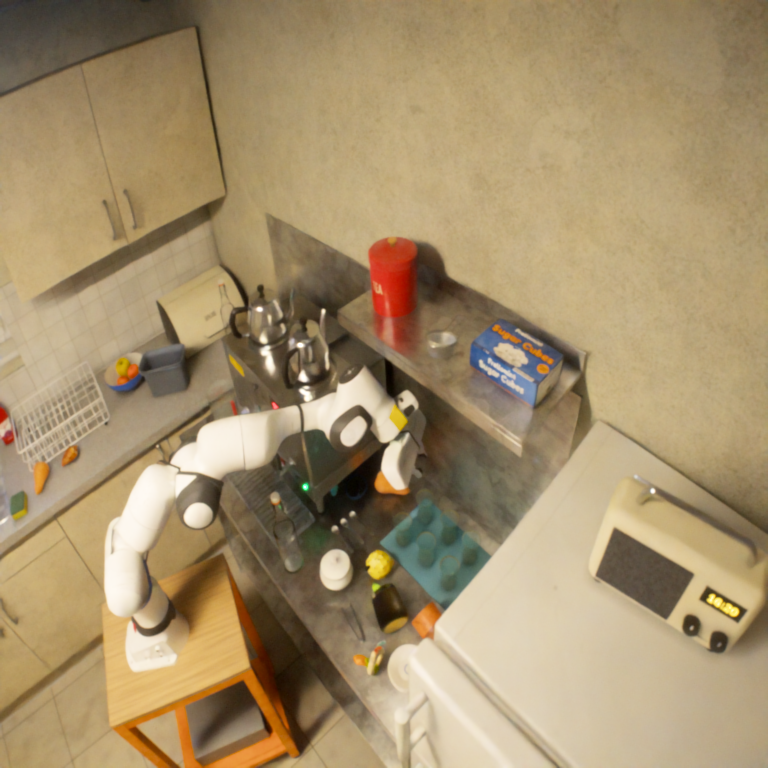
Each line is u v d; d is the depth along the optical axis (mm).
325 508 1637
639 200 747
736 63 533
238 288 2331
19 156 1412
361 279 1514
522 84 831
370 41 1076
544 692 623
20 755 1792
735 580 531
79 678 2077
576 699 608
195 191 1949
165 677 1311
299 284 1861
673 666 610
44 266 1617
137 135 1688
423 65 991
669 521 607
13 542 1591
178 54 1668
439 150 1064
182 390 2054
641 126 691
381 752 1655
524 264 1010
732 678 576
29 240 1543
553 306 993
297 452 1475
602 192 798
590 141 775
